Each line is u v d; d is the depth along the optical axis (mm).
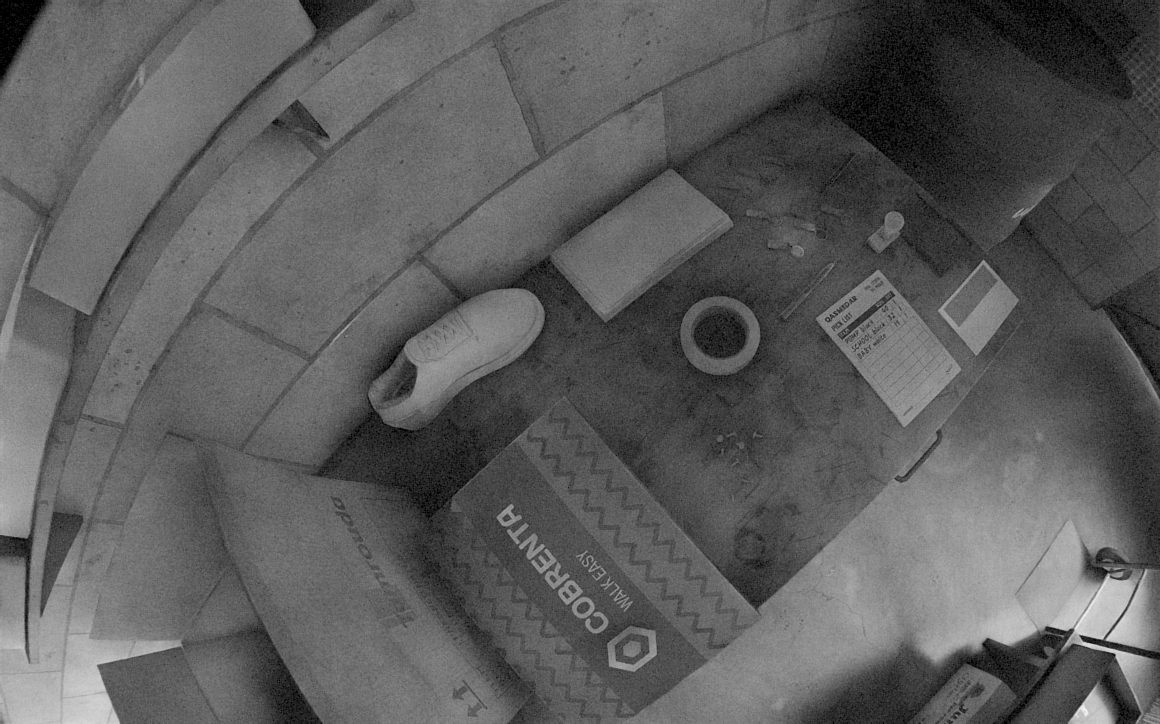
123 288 121
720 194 738
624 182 708
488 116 425
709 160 756
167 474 246
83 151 84
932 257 692
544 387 674
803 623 1379
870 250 711
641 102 569
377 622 361
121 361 228
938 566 1397
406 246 492
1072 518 1400
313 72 146
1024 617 1330
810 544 617
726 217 705
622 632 475
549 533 500
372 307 522
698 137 729
